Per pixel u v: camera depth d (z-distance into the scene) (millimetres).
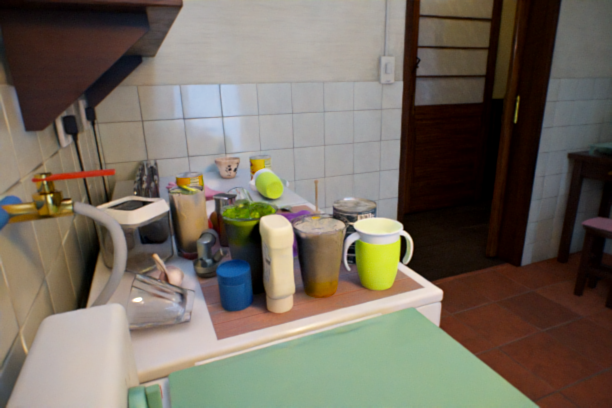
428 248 2984
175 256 838
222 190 1362
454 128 3697
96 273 769
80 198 989
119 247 491
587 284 2385
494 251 2788
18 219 439
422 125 3546
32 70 572
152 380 515
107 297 505
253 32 1597
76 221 896
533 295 2308
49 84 585
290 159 1806
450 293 2344
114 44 603
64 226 774
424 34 3313
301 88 1734
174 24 1479
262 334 570
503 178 2624
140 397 342
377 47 1827
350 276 734
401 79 1923
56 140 817
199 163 1652
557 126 2441
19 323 473
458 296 2310
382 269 658
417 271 2623
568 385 1631
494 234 2740
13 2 507
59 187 781
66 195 833
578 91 2422
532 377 1673
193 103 1577
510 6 3626
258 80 1657
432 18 3301
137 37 612
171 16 634
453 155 3782
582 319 2070
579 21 2274
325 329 539
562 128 2458
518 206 2572
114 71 1351
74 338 361
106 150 1502
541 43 2269
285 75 1696
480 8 3458
